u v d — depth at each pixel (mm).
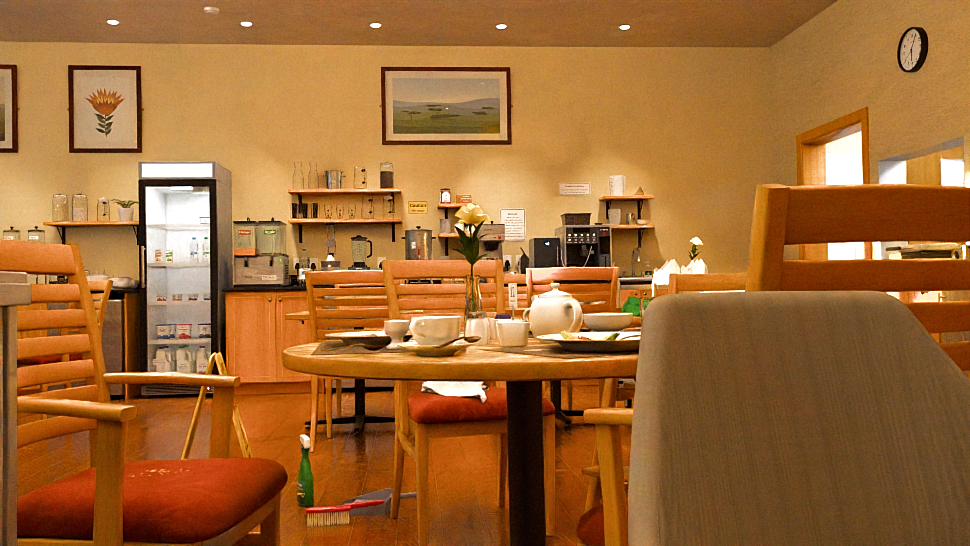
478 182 8183
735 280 2763
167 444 4984
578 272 4747
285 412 6238
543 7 7122
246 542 1959
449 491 3677
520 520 1910
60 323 1912
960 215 1125
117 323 7211
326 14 7211
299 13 7177
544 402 2961
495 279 3412
